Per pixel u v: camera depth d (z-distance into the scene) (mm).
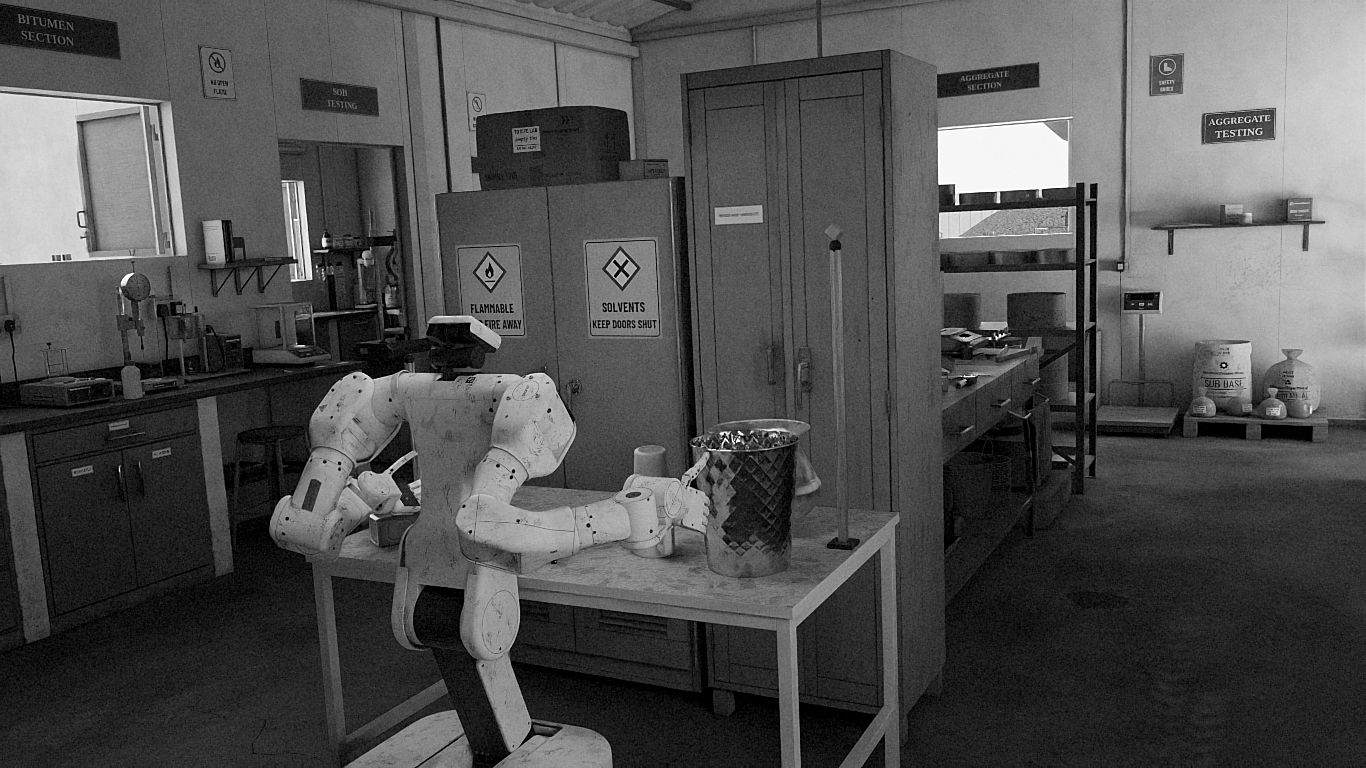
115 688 3882
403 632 2301
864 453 3090
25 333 4932
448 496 2273
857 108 2958
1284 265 7358
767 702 3518
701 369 3286
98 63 5201
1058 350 6170
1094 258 6094
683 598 2329
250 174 5975
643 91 9356
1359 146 7069
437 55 7251
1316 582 4375
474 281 3632
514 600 2332
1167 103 7540
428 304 7224
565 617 3660
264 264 5821
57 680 3980
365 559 2705
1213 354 7311
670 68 9211
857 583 3157
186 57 5612
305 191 10363
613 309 3402
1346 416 7320
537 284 3519
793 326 3130
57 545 4454
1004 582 4549
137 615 4651
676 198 3268
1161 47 7507
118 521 4685
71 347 5120
